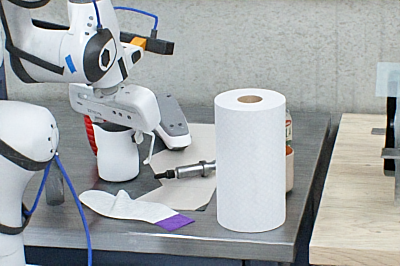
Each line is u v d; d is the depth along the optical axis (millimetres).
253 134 1892
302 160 2277
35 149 1657
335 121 2565
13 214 1734
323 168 2612
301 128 2458
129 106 2102
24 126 1653
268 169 1923
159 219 2014
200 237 1947
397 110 1963
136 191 2138
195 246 1954
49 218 2037
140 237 1969
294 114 2548
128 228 1988
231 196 1945
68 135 2453
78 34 1956
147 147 2361
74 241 1998
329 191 2123
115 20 2034
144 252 1979
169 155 2314
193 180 2183
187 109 2600
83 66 1941
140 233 1968
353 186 2143
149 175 2213
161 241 1963
